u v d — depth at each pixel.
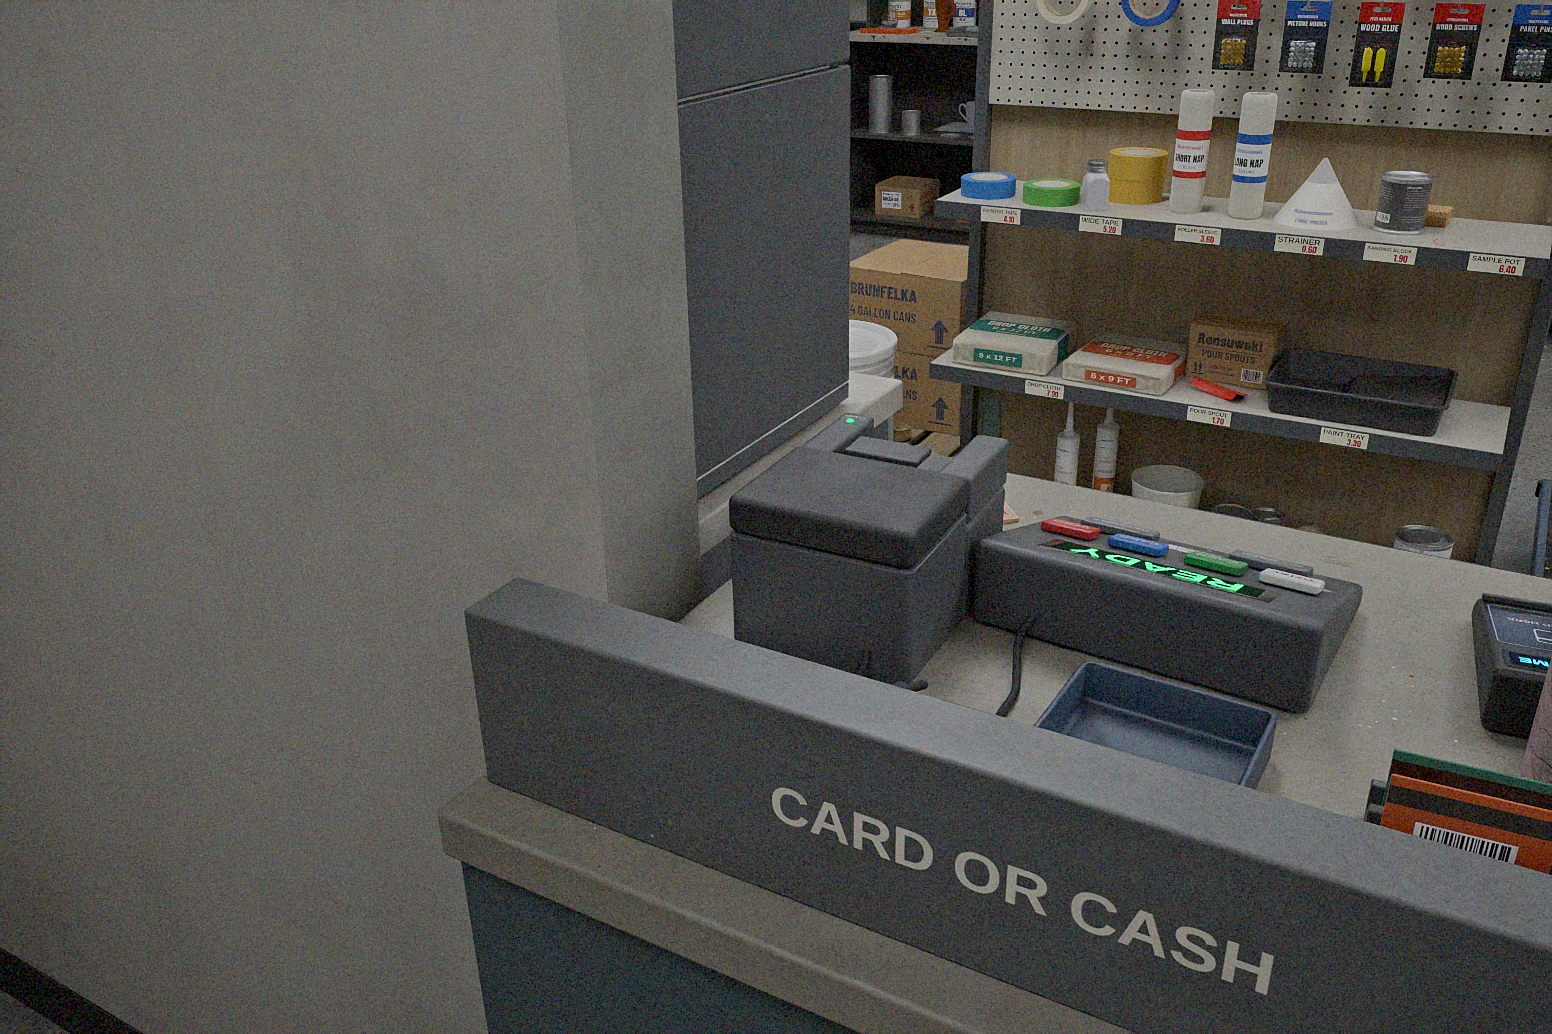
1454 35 2.304
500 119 0.811
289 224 0.948
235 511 1.124
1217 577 0.940
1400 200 2.328
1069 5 2.687
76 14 0.978
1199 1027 0.611
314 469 1.045
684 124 1.099
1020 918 0.641
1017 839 0.623
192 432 1.111
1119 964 0.621
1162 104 2.669
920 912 0.675
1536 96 2.339
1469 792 0.704
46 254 1.120
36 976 1.797
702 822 0.734
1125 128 2.754
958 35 5.515
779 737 0.678
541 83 0.785
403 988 1.296
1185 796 0.598
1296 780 0.812
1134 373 2.645
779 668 0.705
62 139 1.046
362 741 1.162
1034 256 2.966
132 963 1.619
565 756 0.774
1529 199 2.432
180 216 1.008
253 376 1.038
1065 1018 0.643
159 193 1.010
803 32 1.239
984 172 2.777
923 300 3.359
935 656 0.954
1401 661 0.936
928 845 0.653
